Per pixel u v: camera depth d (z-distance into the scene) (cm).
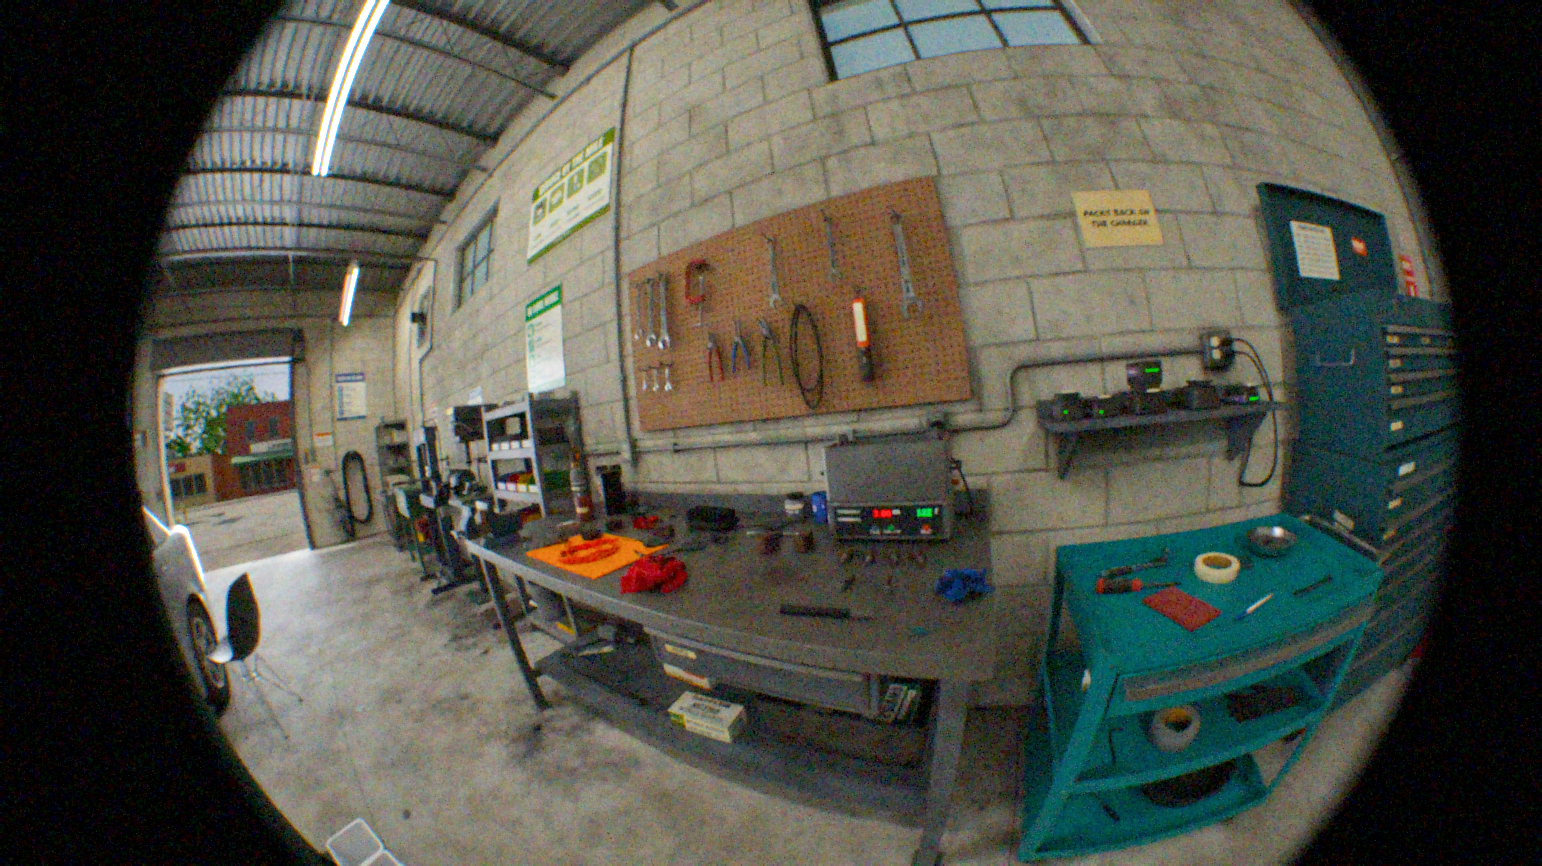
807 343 134.4
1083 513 102.8
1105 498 99.6
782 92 129.4
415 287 371.5
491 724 109.4
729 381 149.0
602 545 117.7
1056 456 105.7
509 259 225.6
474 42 125.6
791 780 81.7
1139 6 53.4
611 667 139.3
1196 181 69.8
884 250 119.8
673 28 150.6
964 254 111.4
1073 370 101.1
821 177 127.8
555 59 180.8
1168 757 35.8
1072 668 77.8
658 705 117.2
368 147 154.0
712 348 151.0
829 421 136.2
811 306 132.4
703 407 155.3
